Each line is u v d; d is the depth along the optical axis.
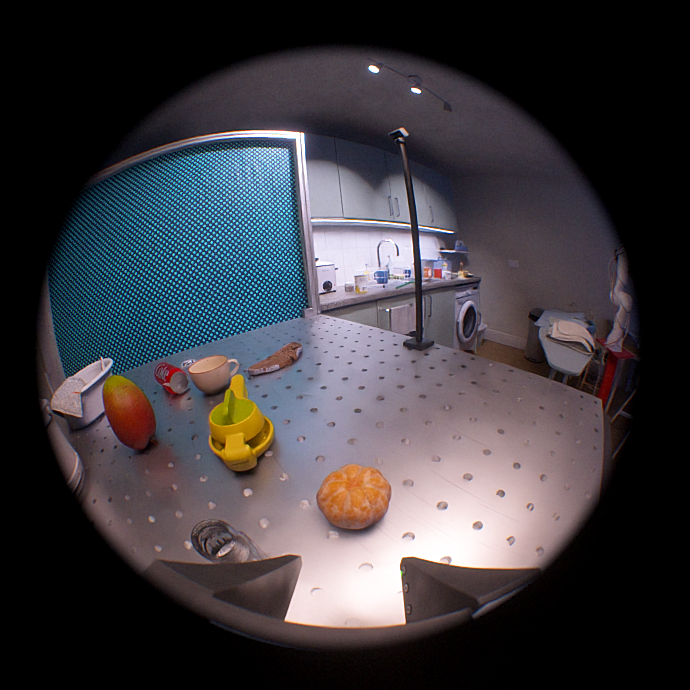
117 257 0.504
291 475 0.255
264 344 0.736
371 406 0.380
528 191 1.590
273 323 0.969
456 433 0.288
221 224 0.734
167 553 0.108
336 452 0.290
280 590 0.051
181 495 0.204
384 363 0.525
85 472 0.148
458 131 1.094
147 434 0.266
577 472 0.127
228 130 0.987
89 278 0.427
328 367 0.535
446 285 1.816
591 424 0.179
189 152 0.522
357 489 0.173
